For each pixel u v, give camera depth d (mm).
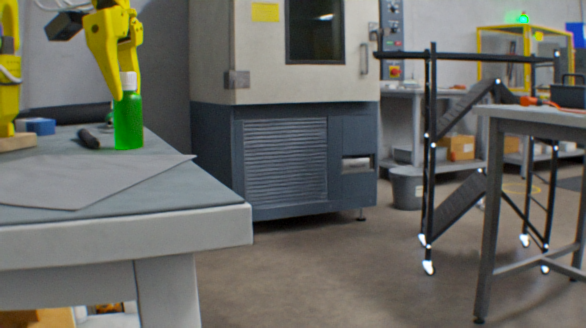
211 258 2324
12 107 501
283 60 2435
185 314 301
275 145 2593
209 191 299
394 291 1914
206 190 302
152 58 3334
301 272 2147
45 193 284
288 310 1770
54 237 232
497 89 1874
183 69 3440
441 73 4394
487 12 4544
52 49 3014
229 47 2406
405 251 2384
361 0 2562
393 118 4242
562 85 1464
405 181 3106
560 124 1171
